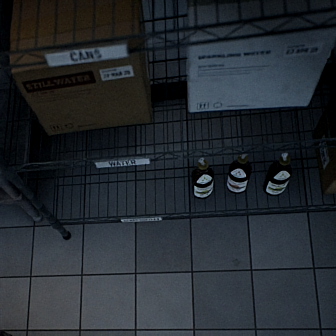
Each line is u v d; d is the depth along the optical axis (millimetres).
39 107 940
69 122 998
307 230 1425
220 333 1393
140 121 1000
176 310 1440
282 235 1437
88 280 1528
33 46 837
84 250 1560
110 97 910
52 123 1001
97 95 903
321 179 1277
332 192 1256
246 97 918
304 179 1471
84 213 1599
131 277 1500
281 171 1176
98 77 851
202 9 783
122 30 805
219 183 1527
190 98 933
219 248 1466
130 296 1483
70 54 674
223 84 882
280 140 1525
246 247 1449
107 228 1565
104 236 1559
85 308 1503
